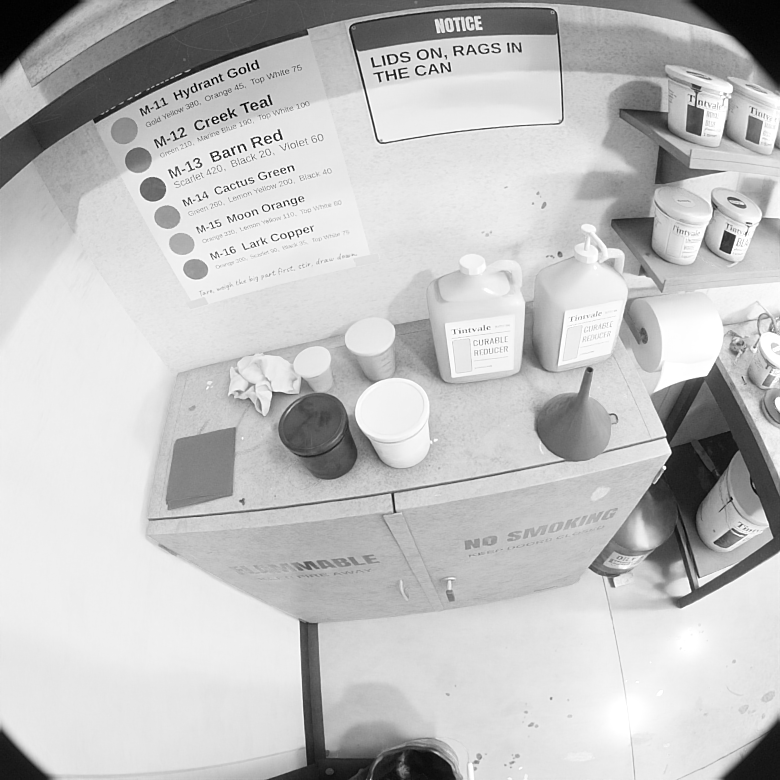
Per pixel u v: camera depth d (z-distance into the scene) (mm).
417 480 812
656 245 741
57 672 492
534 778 1164
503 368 877
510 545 1029
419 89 623
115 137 605
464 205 824
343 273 940
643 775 1035
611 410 812
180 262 862
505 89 621
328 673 1588
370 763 1312
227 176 723
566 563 1271
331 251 890
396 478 822
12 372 566
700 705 1139
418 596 1382
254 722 1066
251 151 690
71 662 535
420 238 883
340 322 1054
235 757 894
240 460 912
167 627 855
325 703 1508
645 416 787
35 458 598
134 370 958
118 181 681
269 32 383
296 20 375
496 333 798
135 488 885
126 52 477
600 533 1066
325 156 718
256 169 722
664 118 594
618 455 759
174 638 866
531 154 730
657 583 1518
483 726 1350
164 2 307
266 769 1010
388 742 1372
